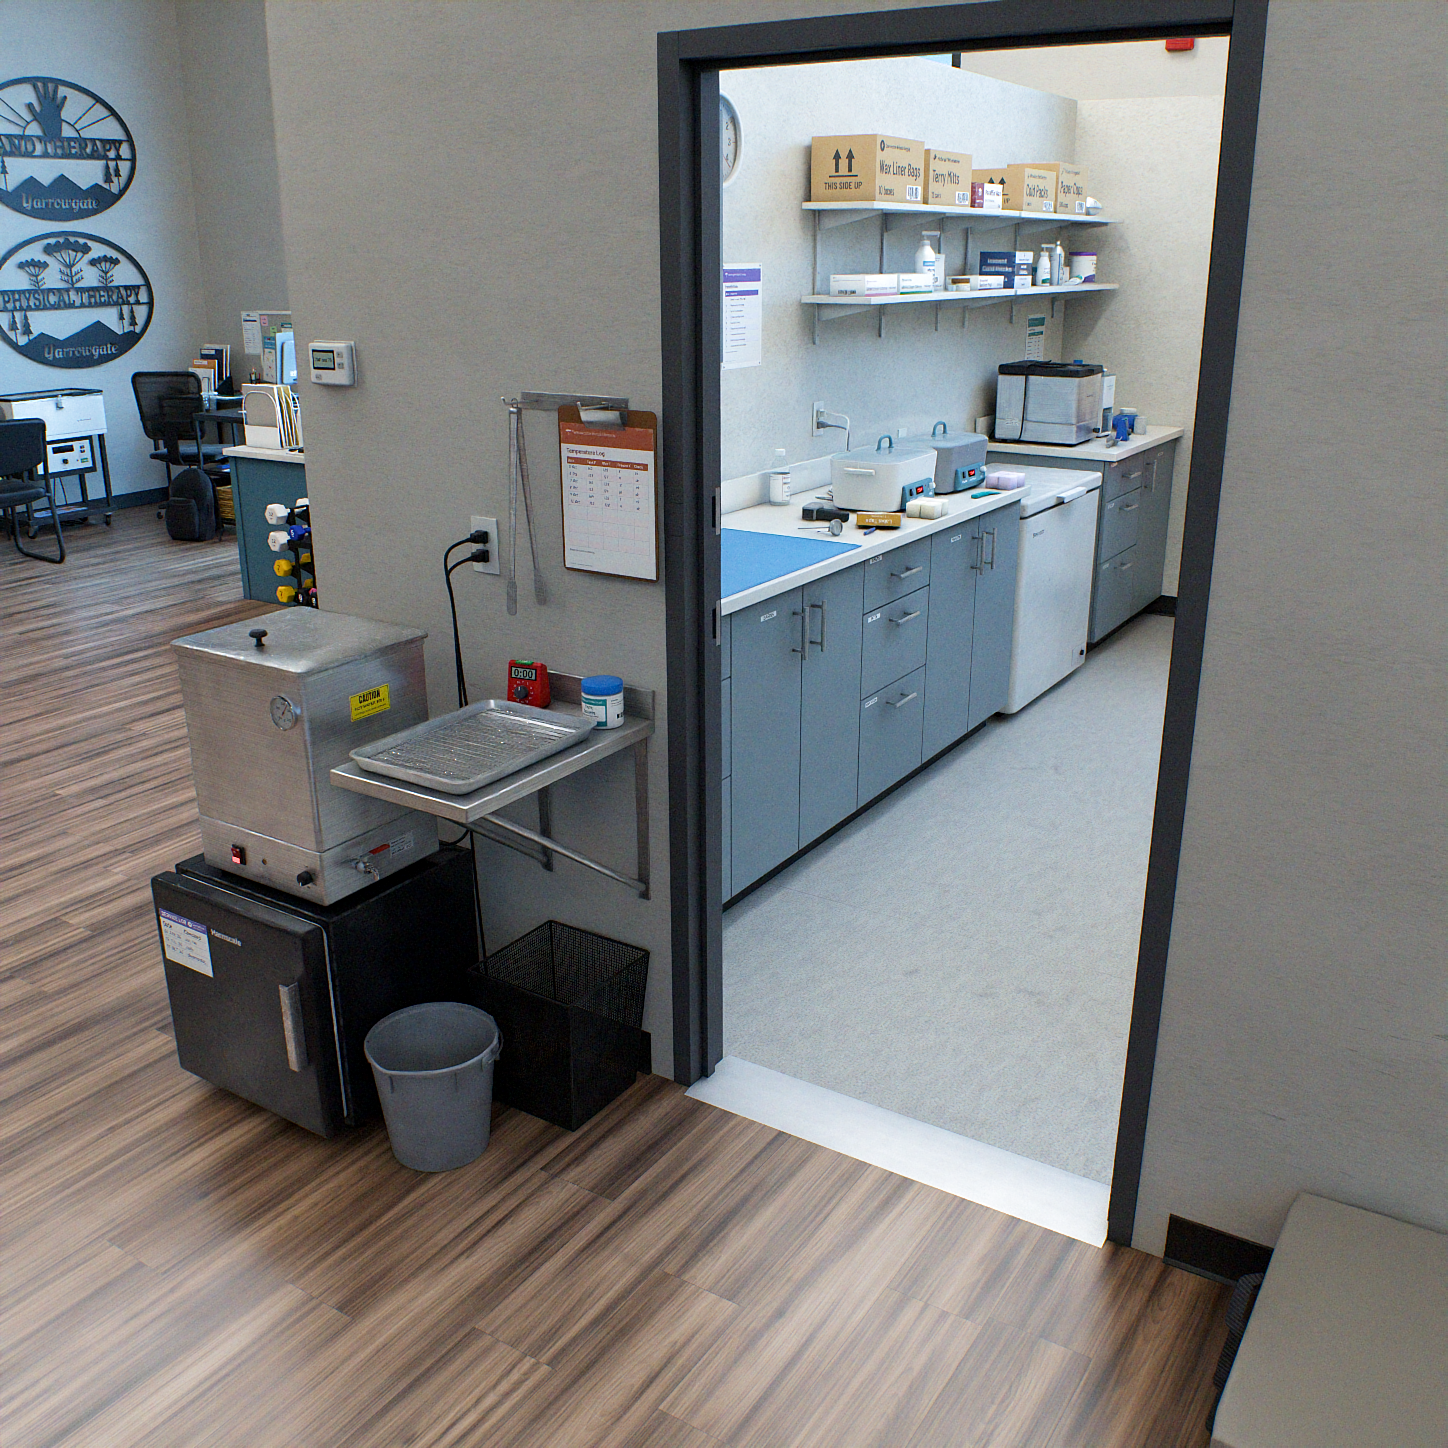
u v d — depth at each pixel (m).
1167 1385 2.154
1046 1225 2.520
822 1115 2.843
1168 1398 2.128
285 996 2.587
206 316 9.863
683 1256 2.448
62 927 3.632
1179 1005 2.282
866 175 4.267
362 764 2.438
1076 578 5.523
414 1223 2.529
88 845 4.136
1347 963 2.108
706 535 2.593
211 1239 2.480
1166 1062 2.323
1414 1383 1.825
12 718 5.265
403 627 2.721
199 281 9.762
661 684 2.686
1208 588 2.063
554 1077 2.766
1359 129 1.787
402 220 2.714
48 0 8.445
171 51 9.230
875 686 4.096
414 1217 2.545
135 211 9.237
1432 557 1.886
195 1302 2.327
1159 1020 2.308
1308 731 2.044
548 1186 2.633
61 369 8.999
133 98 9.064
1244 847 2.147
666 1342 2.251
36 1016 3.205
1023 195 5.262
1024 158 5.857
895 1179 2.652
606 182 2.436
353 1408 2.113
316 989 2.596
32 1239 2.470
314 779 2.534
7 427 7.420
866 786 4.166
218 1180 2.641
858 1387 2.158
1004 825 4.282
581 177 2.461
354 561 3.060
